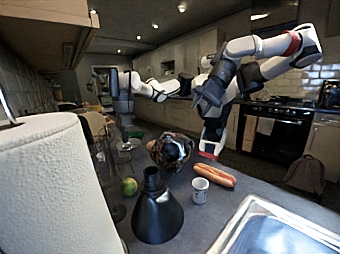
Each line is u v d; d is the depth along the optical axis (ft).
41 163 0.293
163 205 0.851
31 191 0.276
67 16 1.198
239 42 1.358
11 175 0.244
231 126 7.213
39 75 4.265
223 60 1.451
